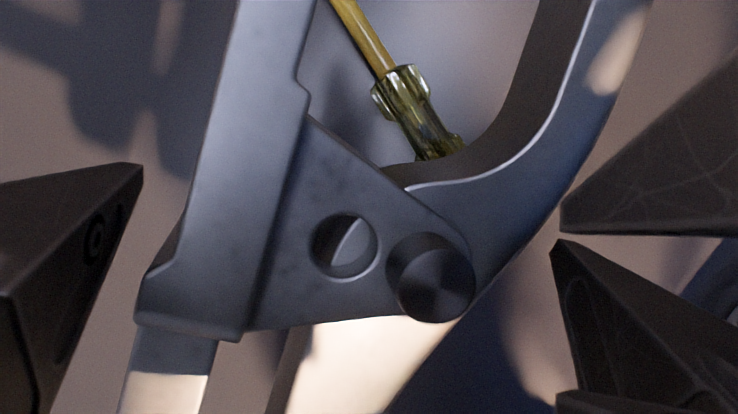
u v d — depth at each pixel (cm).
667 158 6.0
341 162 9.6
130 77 24.0
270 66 8.3
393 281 9.4
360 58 23.9
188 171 24.1
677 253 24.1
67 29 23.9
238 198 8.7
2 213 7.8
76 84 24.0
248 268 8.9
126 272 24.4
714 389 7.6
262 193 8.7
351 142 24.0
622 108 23.9
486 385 24.5
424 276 9.1
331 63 23.9
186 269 8.8
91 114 24.1
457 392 24.5
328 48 23.8
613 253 24.2
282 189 8.8
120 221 10.1
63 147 24.1
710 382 7.7
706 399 7.6
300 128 8.6
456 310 9.4
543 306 24.3
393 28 23.8
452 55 23.8
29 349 7.0
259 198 8.7
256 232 8.8
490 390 24.5
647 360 8.8
